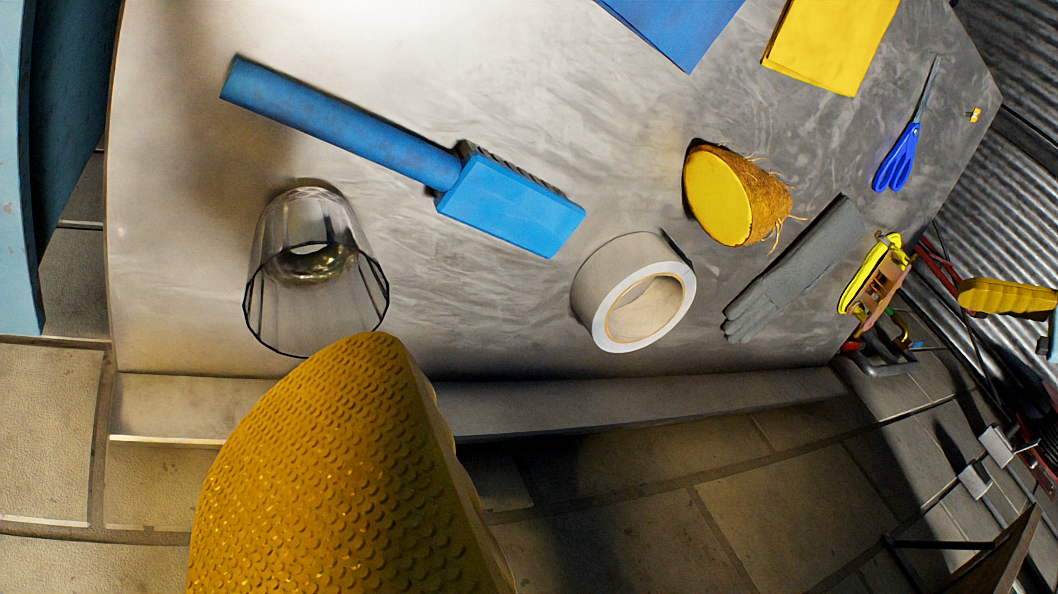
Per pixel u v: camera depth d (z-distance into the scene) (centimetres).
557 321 55.0
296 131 32.6
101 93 40.2
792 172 54.4
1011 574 38.4
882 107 53.3
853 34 43.7
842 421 89.9
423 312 47.4
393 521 10.6
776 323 74.4
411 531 10.2
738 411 71.1
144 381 38.1
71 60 28.7
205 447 37.5
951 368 150.9
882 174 60.2
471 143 38.2
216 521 14.2
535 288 50.8
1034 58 132.6
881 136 56.7
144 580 29.6
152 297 35.1
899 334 148.7
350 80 32.0
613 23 36.1
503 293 49.6
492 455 54.8
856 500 72.6
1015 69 140.8
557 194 40.9
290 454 14.7
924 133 60.2
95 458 34.5
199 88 27.8
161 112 27.5
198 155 30.5
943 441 103.2
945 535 73.9
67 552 27.4
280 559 11.4
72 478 31.8
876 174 61.0
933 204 73.9
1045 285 136.0
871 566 61.5
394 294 44.8
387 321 46.4
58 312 42.1
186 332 38.4
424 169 34.6
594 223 48.4
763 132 48.9
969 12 154.1
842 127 52.8
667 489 60.8
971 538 76.0
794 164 53.7
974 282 63.3
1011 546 45.0
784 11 39.9
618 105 41.1
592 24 35.7
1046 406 131.8
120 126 26.6
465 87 35.5
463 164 36.1
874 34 44.5
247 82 26.2
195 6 24.5
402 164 33.7
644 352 65.0
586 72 38.1
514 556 46.4
